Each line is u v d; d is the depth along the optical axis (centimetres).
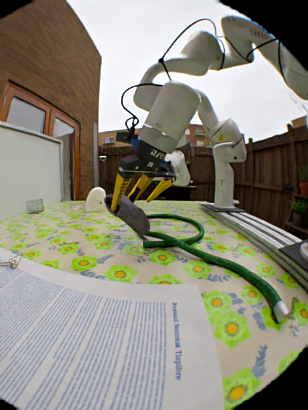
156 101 16.7
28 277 16.8
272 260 14.3
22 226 43.1
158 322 10.7
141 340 8.6
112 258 25.2
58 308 12.1
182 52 12.0
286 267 9.9
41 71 74.3
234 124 31.8
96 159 281.1
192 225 41.8
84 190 233.8
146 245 28.6
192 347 6.5
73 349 6.9
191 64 13.3
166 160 40.1
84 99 191.0
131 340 8.6
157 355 6.5
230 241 27.0
